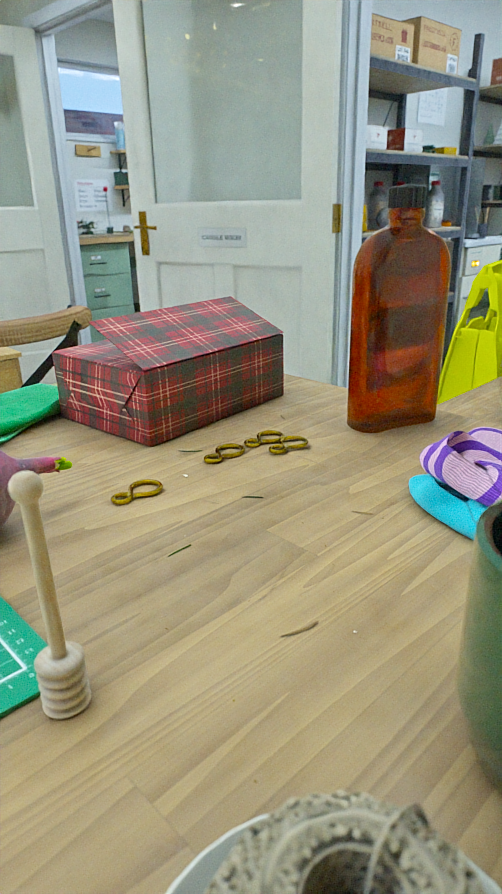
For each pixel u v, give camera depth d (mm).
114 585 342
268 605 323
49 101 3497
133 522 410
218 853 178
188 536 392
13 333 1359
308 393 682
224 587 339
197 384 564
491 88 3382
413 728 246
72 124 7819
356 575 347
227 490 454
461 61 3375
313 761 232
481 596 196
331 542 381
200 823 209
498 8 3496
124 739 243
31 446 546
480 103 3622
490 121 3754
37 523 226
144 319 578
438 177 3485
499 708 194
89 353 580
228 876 136
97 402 564
